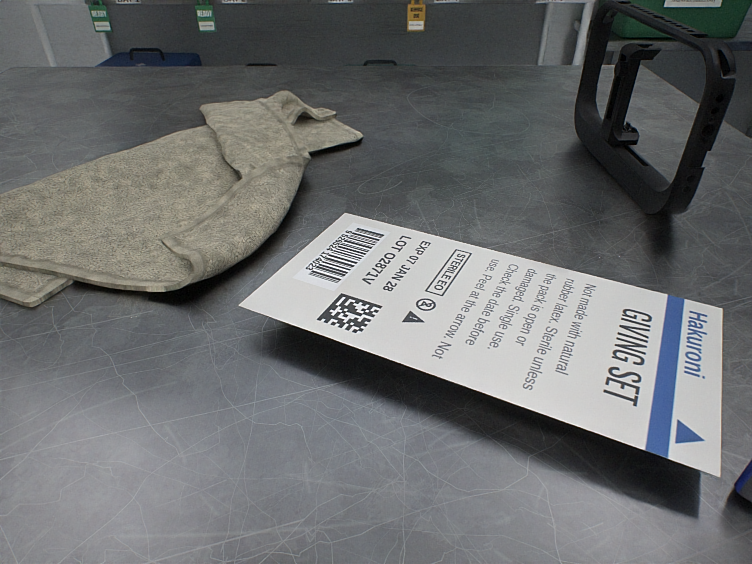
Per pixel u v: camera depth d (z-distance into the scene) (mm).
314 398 285
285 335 325
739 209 449
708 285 365
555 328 303
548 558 217
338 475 248
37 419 275
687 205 408
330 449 260
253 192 421
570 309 317
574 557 218
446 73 774
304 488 243
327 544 222
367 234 385
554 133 587
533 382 271
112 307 347
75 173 454
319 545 222
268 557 218
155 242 402
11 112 646
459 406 281
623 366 279
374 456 256
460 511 234
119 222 418
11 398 286
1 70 2101
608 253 396
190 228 410
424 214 444
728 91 358
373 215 443
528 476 247
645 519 231
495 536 225
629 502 237
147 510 235
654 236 415
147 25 2008
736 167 515
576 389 267
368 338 297
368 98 684
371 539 224
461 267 351
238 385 293
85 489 243
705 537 224
